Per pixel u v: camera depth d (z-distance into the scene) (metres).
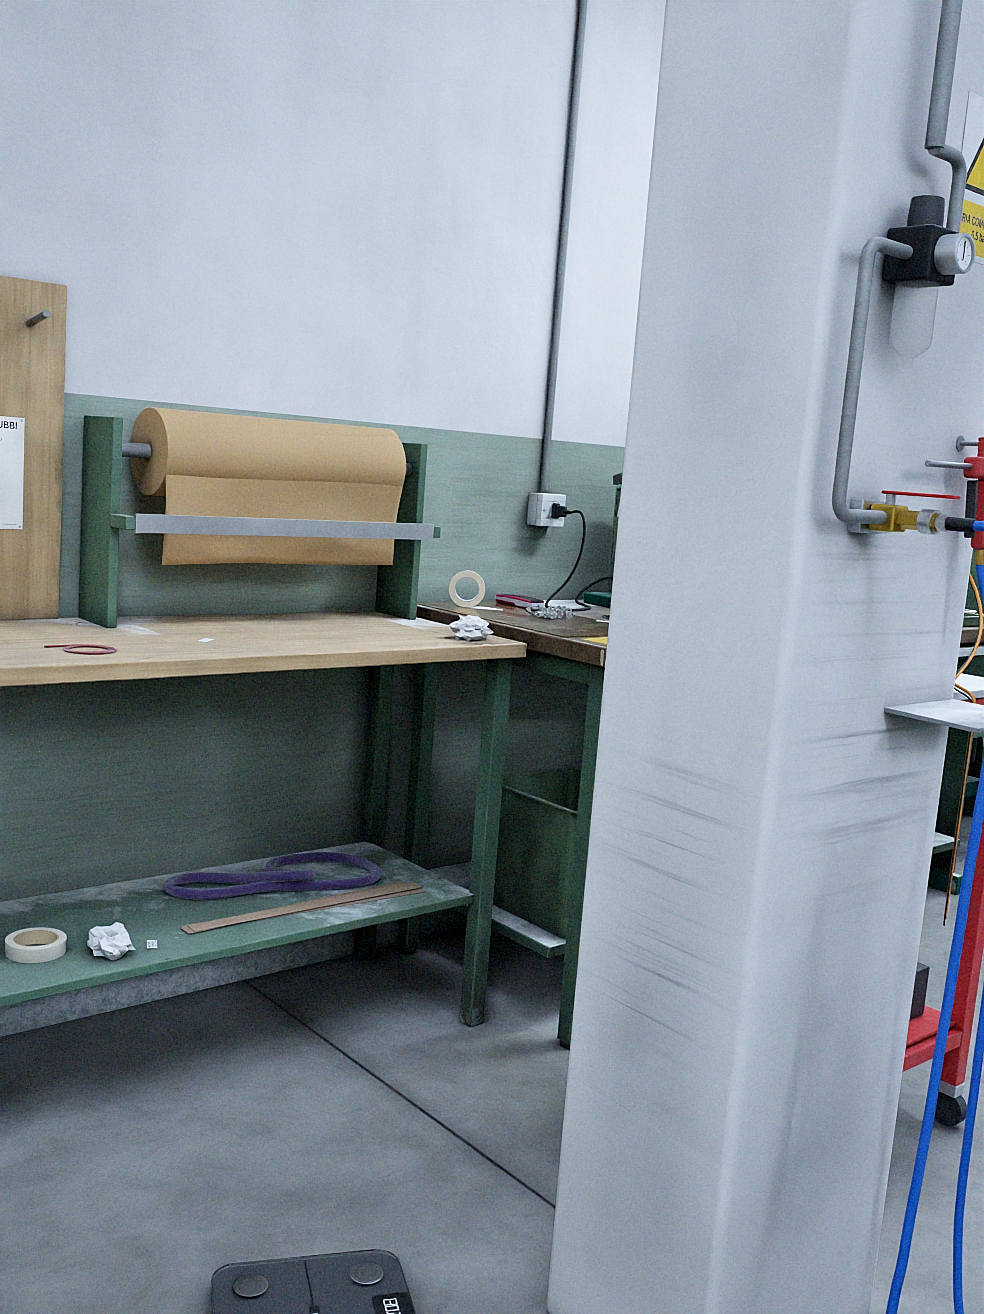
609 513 3.425
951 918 3.701
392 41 2.747
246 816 2.833
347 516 2.661
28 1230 1.934
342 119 2.699
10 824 2.482
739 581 1.504
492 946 3.214
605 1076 1.713
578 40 3.065
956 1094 2.451
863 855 1.636
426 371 2.952
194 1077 2.437
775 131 1.438
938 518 1.424
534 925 2.833
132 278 2.459
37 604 2.429
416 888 2.713
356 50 2.694
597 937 1.714
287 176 2.638
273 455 2.506
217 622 2.580
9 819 2.479
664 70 1.561
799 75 1.411
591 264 3.232
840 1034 1.672
